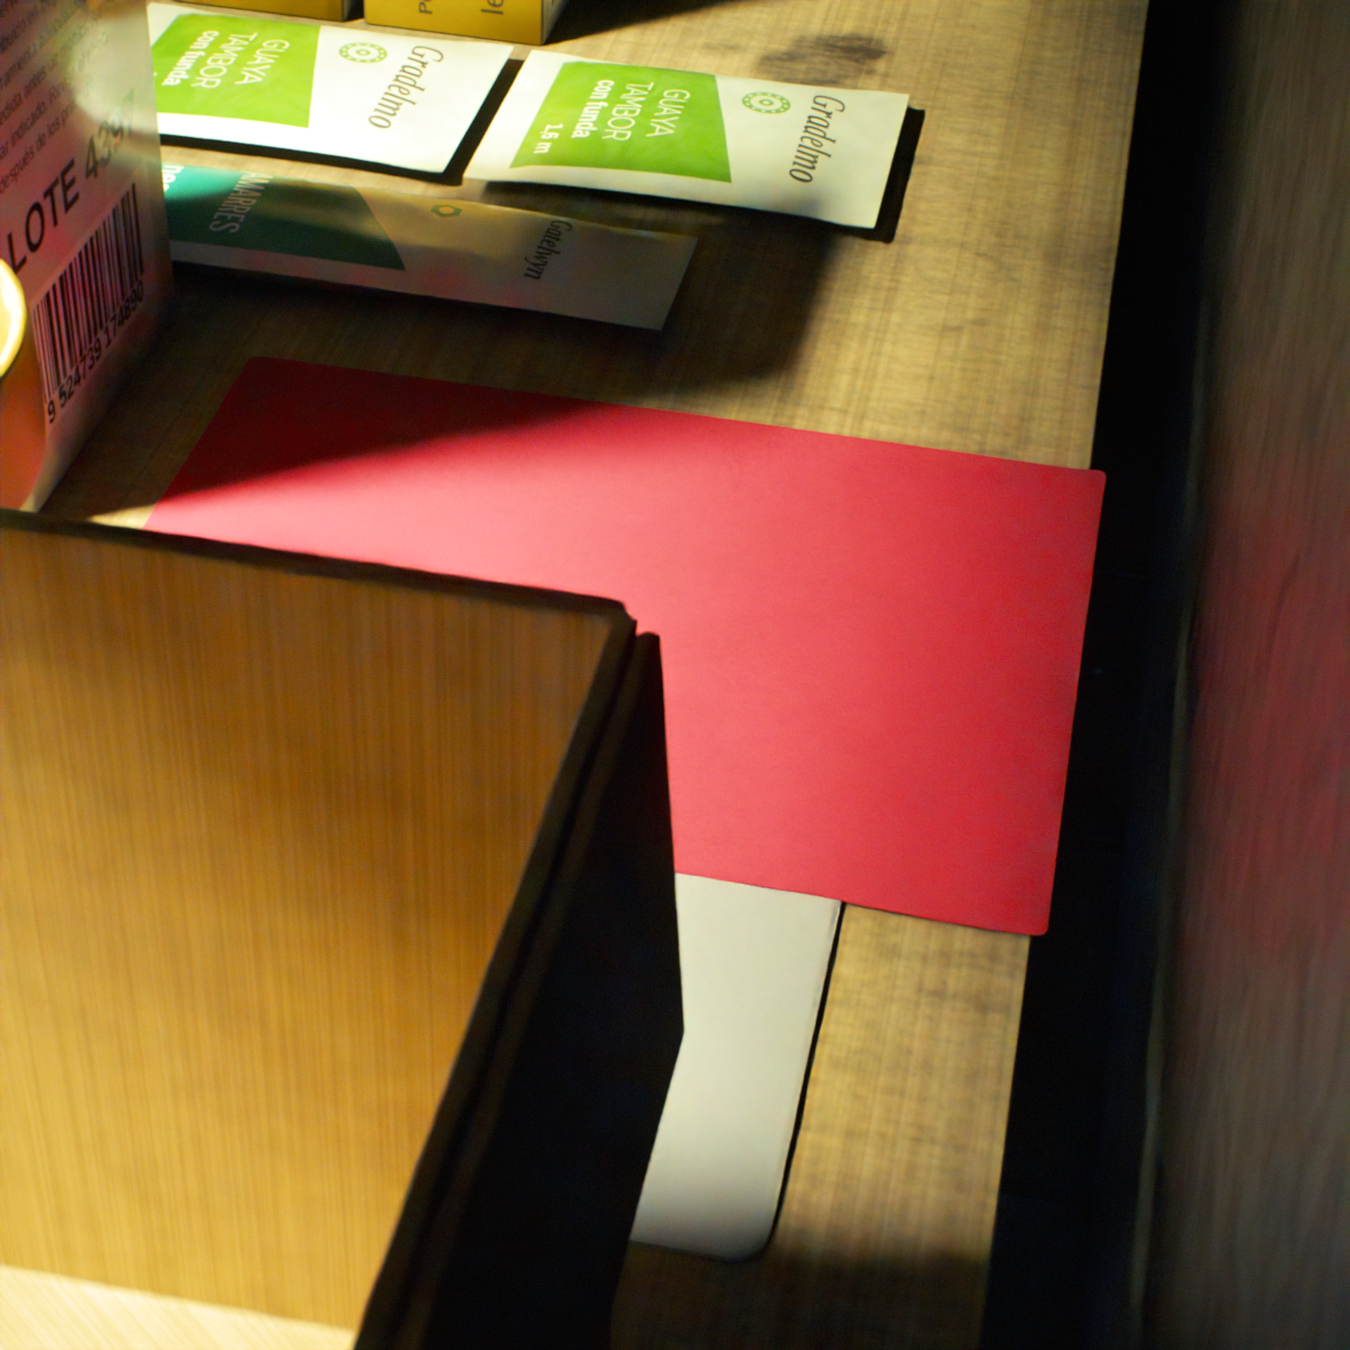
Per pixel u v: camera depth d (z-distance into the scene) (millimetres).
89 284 779
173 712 437
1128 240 1279
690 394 835
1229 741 568
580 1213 381
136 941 474
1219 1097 477
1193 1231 486
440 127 959
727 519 779
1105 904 900
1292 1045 386
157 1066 494
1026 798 683
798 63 1033
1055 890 904
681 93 973
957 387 845
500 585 414
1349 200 491
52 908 473
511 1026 338
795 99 975
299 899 459
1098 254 919
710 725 699
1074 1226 786
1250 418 648
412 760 433
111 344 804
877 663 726
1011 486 799
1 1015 494
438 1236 310
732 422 821
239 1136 503
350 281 862
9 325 603
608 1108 396
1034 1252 778
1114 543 1072
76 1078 501
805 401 834
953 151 978
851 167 946
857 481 798
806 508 785
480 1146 321
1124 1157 690
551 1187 360
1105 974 872
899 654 730
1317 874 388
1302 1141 360
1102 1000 863
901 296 890
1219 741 594
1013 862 663
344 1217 512
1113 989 855
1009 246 921
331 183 898
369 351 847
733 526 776
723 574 757
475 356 848
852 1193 575
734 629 736
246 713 433
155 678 433
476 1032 335
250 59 978
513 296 855
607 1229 403
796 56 1038
